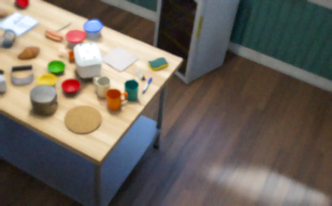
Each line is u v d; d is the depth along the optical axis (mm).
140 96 2288
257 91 3666
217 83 3689
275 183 3012
